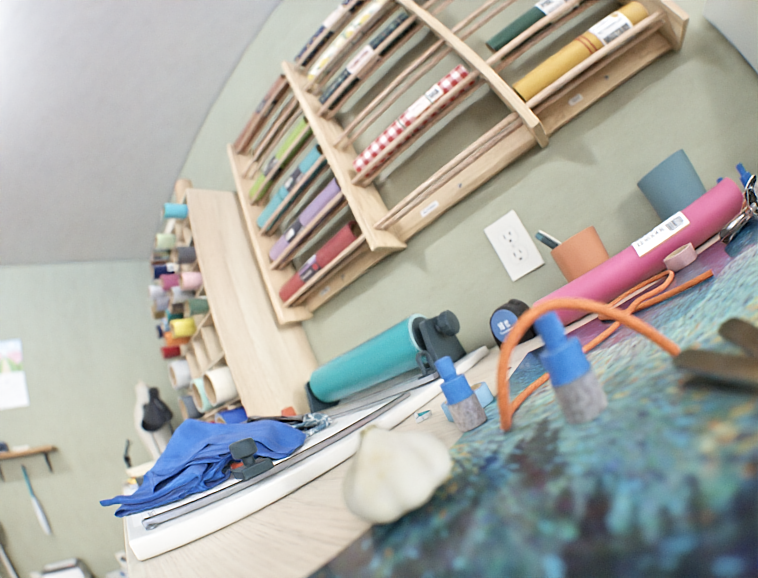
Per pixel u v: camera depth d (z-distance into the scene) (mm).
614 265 301
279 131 961
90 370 1417
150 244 2000
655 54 329
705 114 305
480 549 63
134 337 1778
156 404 1003
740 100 247
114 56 772
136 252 1975
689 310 128
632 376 114
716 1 175
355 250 703
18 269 1191
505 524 70
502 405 125
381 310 744
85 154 1063
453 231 626
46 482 807
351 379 598
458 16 566
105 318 1658
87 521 877
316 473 214
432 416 273
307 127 740
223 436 299
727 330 69
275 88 828
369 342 584
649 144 385
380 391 522
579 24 415
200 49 1008
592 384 106
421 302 679
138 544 98
